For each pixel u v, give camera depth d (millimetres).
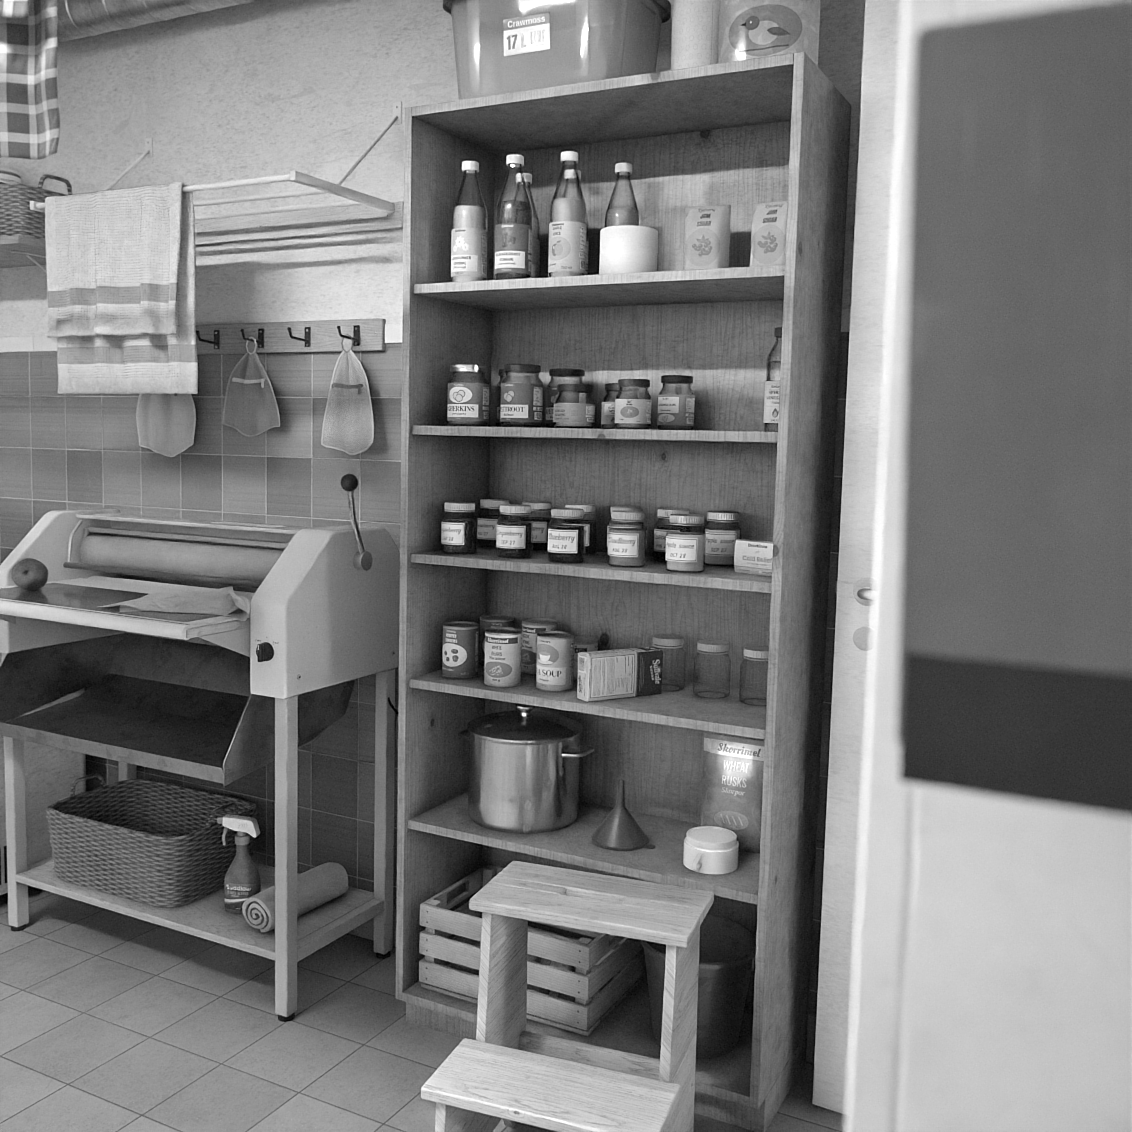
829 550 2203
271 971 2649
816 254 1986
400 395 2670
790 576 1977
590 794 2494
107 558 2835
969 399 315
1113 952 372
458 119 2223
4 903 2992
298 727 2519
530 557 2282
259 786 2975
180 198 2463
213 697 2812
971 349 312
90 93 3073
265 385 2804
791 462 1936
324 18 2691
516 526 2242
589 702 2154
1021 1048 388
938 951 398
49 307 2686
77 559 2898
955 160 304
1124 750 315
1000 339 308
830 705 2243
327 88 2702
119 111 3027
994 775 334
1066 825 376
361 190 2678
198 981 2592
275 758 2375
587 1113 1712
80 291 2617
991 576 322
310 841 2906
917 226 312
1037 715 324
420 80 2579
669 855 2190
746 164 2224
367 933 2831
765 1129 2074
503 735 2280
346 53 2669
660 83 1972
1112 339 295
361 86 2656
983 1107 395
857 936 414
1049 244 297
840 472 2199
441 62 2549
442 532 2311
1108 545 306
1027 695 325
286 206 2657
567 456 2458
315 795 2887
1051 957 381
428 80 2569
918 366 319
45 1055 2269
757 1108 2025
